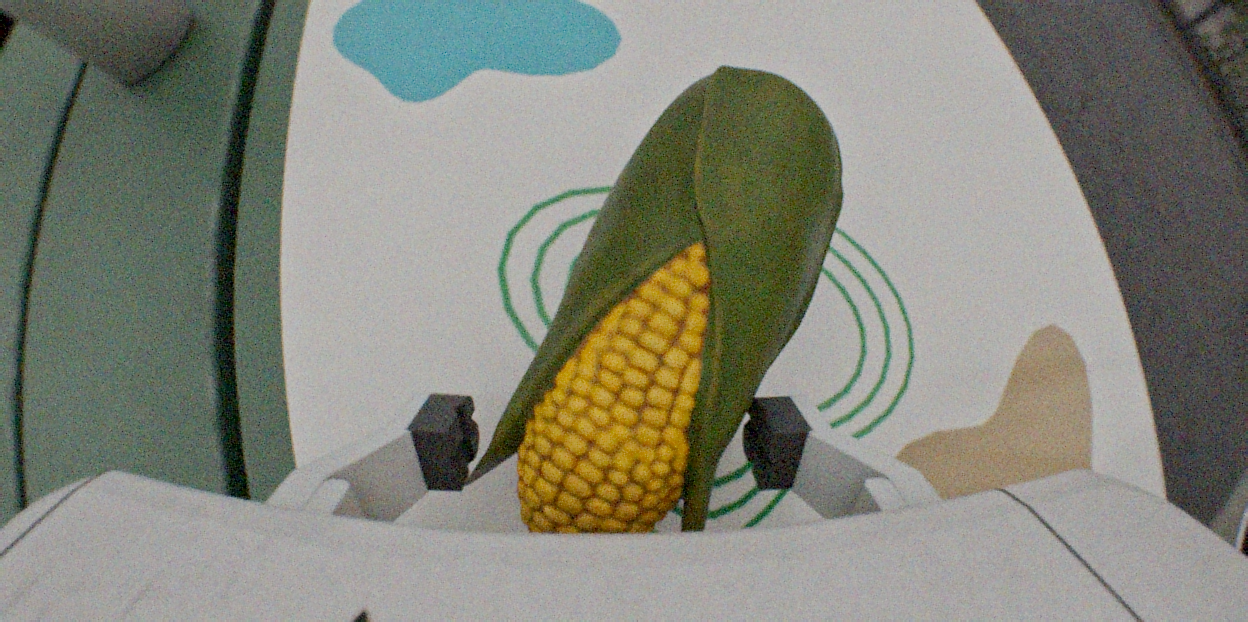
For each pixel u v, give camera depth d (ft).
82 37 0.313
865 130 0.542
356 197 0.434
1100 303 0.543
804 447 0.285
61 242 0.364
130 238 0.386
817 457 0.276
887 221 0.511
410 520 0.367
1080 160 4.004
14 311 0.328
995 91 0.617
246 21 0.481
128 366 0.353
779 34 0.566
